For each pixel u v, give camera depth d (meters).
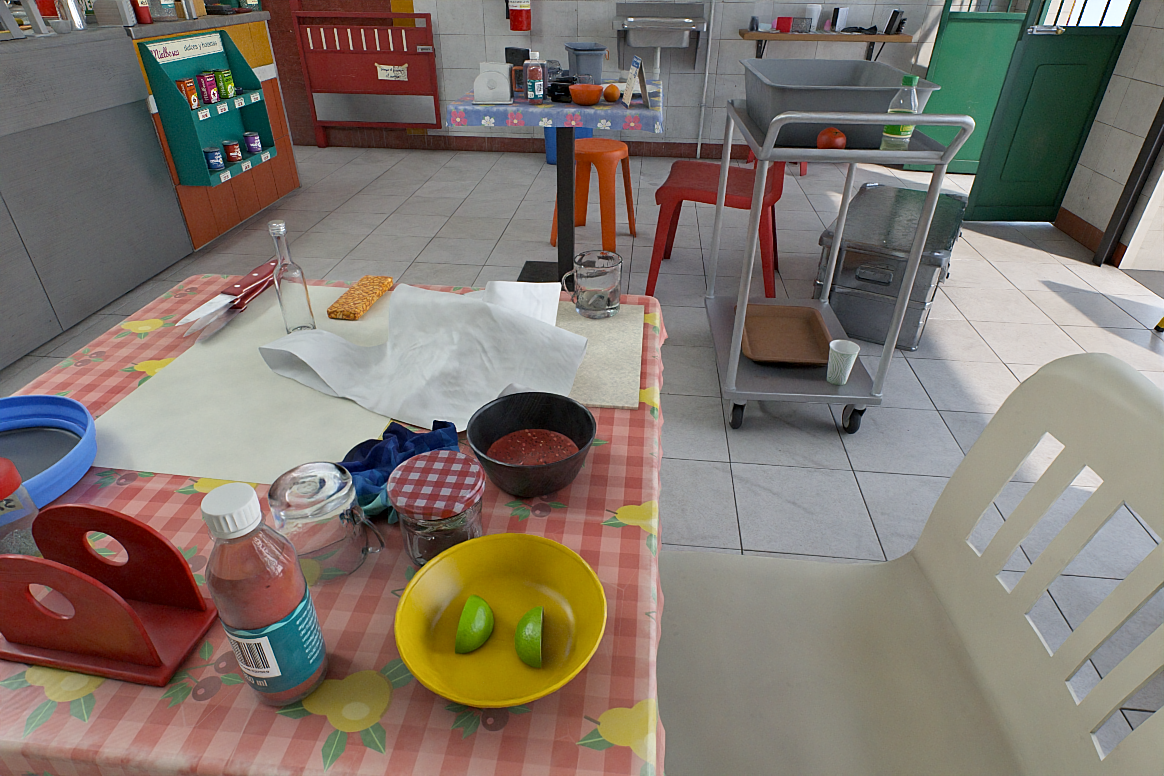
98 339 0.836
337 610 0.491
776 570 0.931
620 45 4.375
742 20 4.231
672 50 4.361
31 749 0.404
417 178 4.211
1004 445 0.772
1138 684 0.577
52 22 2.382
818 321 2.164
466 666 0.445
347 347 0.766
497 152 4.798
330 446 0.655
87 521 0.447
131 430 0.675
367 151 4.795
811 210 3.722
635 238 3.324
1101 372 0.685
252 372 0.772
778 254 3.155
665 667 0.804
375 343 0.832
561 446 0.630
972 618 0.805
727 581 0.909
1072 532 0.685
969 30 3.978
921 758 0.729
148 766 0.398
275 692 0.415
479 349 0.697
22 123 2.199
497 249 3.184
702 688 0.781
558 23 4.343
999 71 4.050
